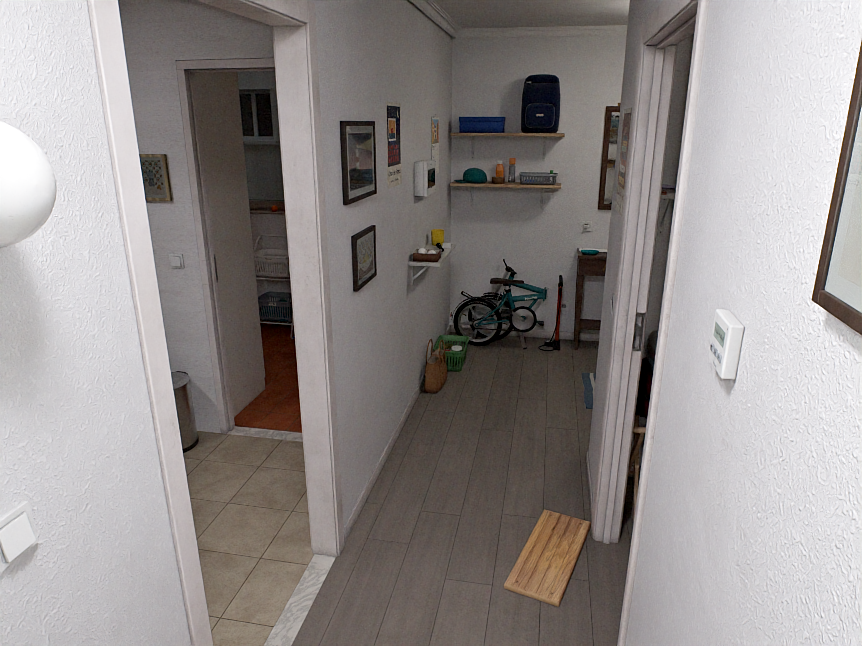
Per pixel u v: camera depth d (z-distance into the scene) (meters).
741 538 0.822
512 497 2.977
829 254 0.579
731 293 0.937
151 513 1.292
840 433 0.571
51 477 1.014
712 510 0.964
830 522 0.579
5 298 0.906
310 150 2.033
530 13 3.839
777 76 0.791
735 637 0.817
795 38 0.736
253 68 2.912
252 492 3.011
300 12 1.847
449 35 4.456
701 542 1.013
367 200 2.700
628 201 2.204
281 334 5.265
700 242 1.147
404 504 2.921
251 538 2.675
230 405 3.578
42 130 0.953
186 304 3.353
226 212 3.539
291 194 2.095
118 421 1.173
